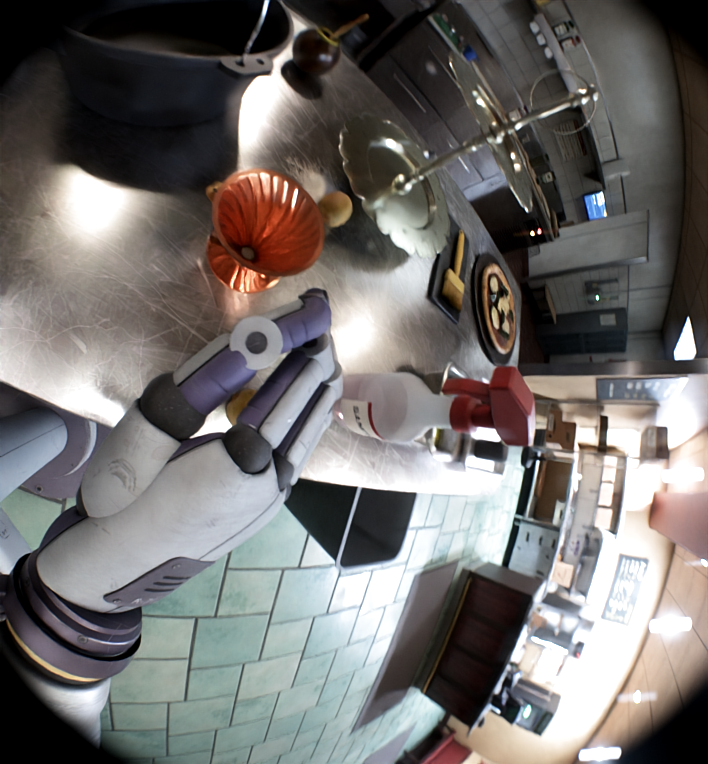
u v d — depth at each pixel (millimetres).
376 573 1640
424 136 1689
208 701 723
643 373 1318
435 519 2142
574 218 2542
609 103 1197
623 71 873
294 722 1022
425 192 466
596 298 3481
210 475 70
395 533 971
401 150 416
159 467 66
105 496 55
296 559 1236
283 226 261
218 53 206
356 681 1457
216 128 236
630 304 3323
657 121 1051
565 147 1812
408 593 1894
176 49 167
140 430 64
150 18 122
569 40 834
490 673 1689
